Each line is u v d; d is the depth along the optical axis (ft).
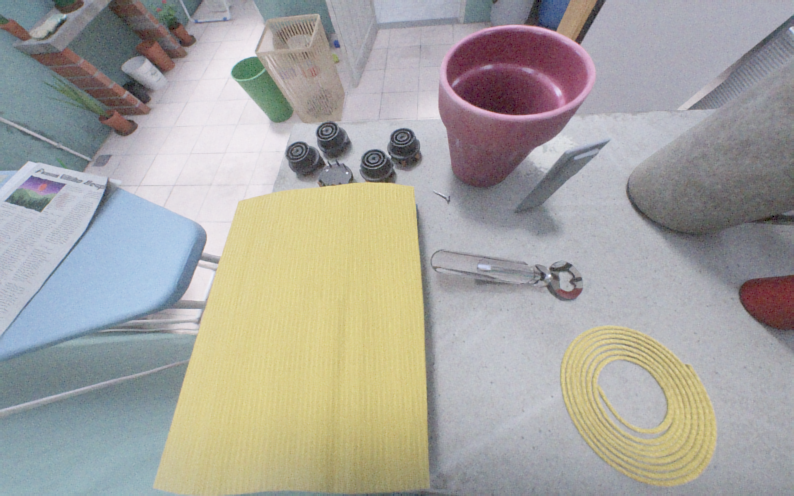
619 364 0.691
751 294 0.700
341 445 0.493
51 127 4.762
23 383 1.292
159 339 2.995
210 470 0.495
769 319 0.673
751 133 0.547
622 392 0.665
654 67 2.507
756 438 0.605
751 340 0.685
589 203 0.894
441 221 0.919
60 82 4.593
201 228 1.018
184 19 7.285
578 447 0.628
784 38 2.322
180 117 5.622
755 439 0.604
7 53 4.251
